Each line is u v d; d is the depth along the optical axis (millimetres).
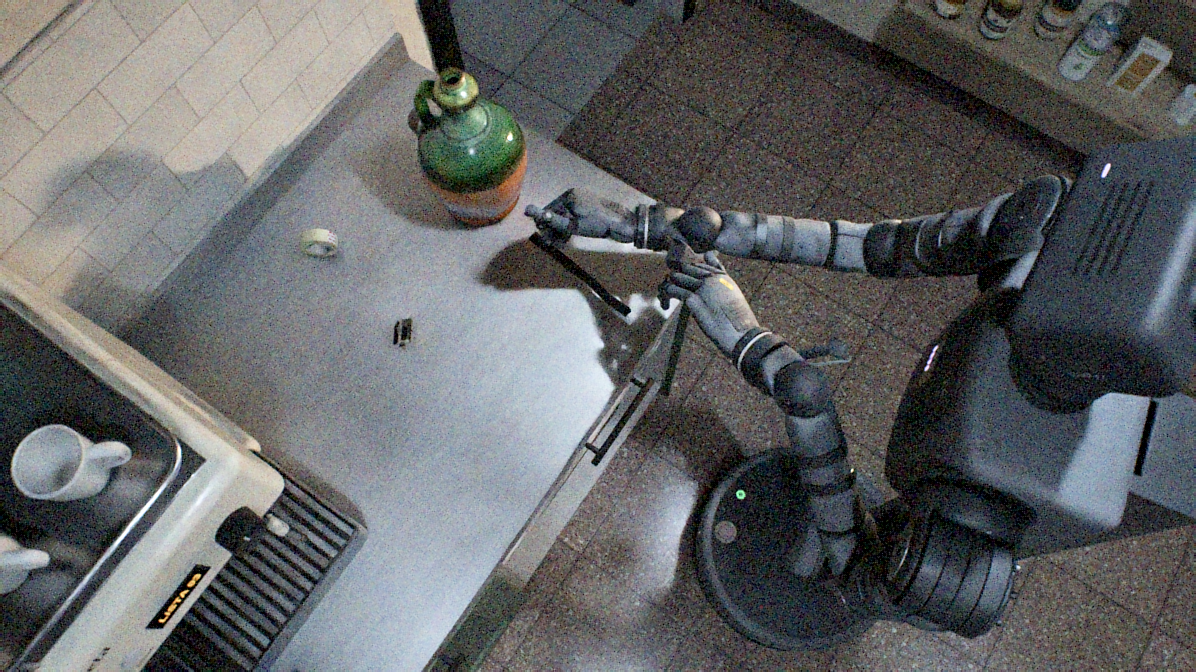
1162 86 1886
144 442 712
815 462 902
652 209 1063
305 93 1206
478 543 1097
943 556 661
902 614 726
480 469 1131
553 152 1304
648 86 2430
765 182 2320
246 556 994
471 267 1235
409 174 1290
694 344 2153
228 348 1190
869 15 2315
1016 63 1905
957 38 1939
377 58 1293
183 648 957
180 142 1049
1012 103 2270
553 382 1174
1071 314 502
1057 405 677
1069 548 897
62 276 1000
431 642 1054
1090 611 1926
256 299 1217
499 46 2479
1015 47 1921
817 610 1718
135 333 1153
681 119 2391
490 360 1185
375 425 1152
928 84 2382
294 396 1166
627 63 2458
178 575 722
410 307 1213
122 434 714
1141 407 678
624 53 2471
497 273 1232
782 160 2345
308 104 1225
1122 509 651
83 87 884
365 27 1240
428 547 1095
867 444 2064
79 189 953
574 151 2352
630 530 1990
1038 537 733
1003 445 666
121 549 681
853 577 883
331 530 1005
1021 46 1922
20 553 630
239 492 737
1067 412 674
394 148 1306
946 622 671
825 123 2388
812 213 2287
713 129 2379
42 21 812
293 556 994
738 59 2465
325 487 1122
